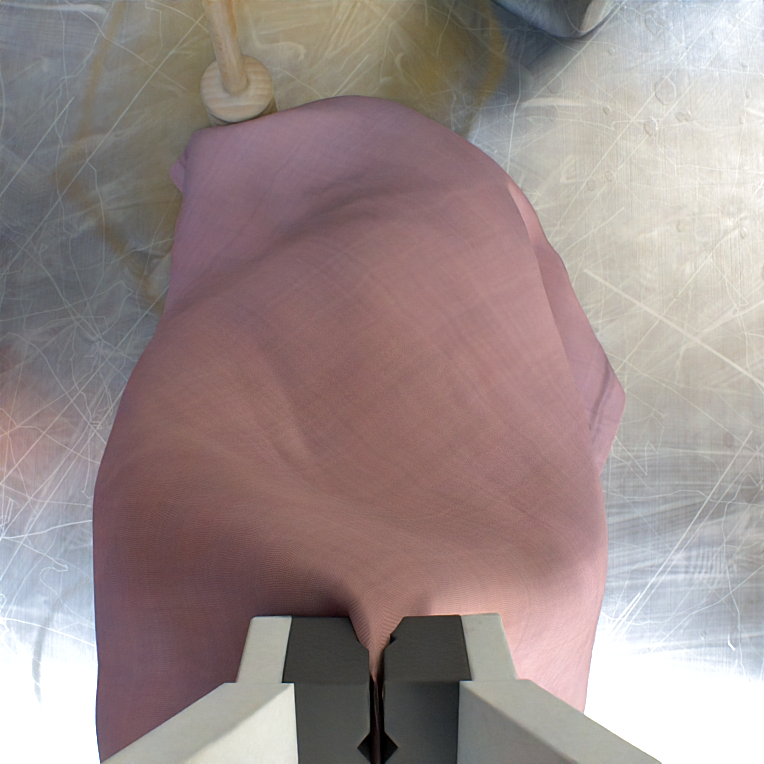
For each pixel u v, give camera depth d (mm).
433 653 99
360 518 138
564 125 273
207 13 198
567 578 161
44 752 242
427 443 186
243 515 130
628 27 278
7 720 242
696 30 279
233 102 240
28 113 265
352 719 95
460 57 274
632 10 279
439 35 274
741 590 257
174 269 243
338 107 246
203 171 240
